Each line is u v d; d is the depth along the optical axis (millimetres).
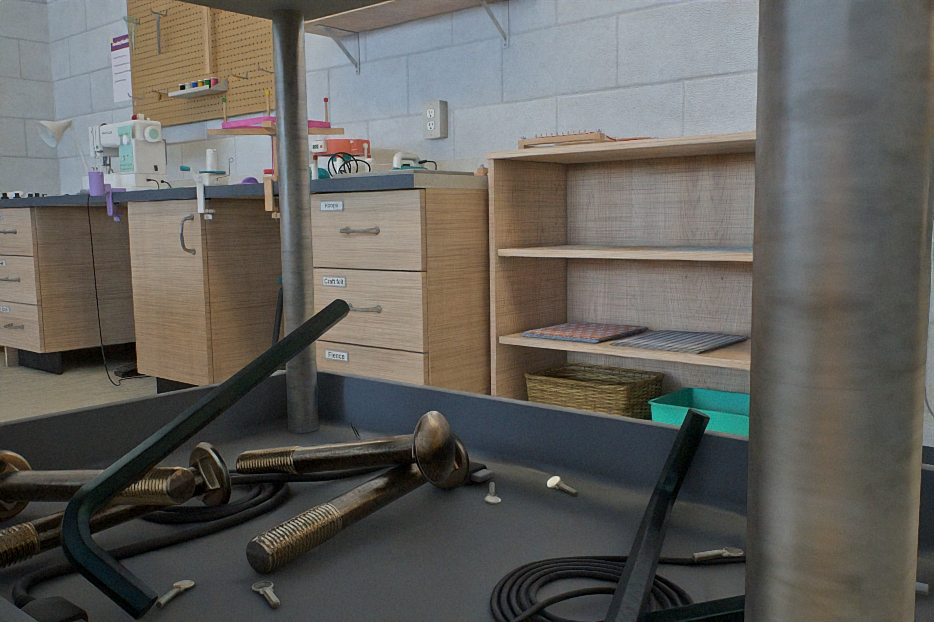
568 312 2472
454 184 2132
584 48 2389
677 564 422
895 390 120
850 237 118
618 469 542
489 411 607
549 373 2349
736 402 2108
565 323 2382
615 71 2336
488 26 2598
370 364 2214
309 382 692
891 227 117
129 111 4002
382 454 506
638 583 340
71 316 3593
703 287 2195
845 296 119
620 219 2332
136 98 3890
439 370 2133
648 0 2250
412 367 2115
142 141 3250
